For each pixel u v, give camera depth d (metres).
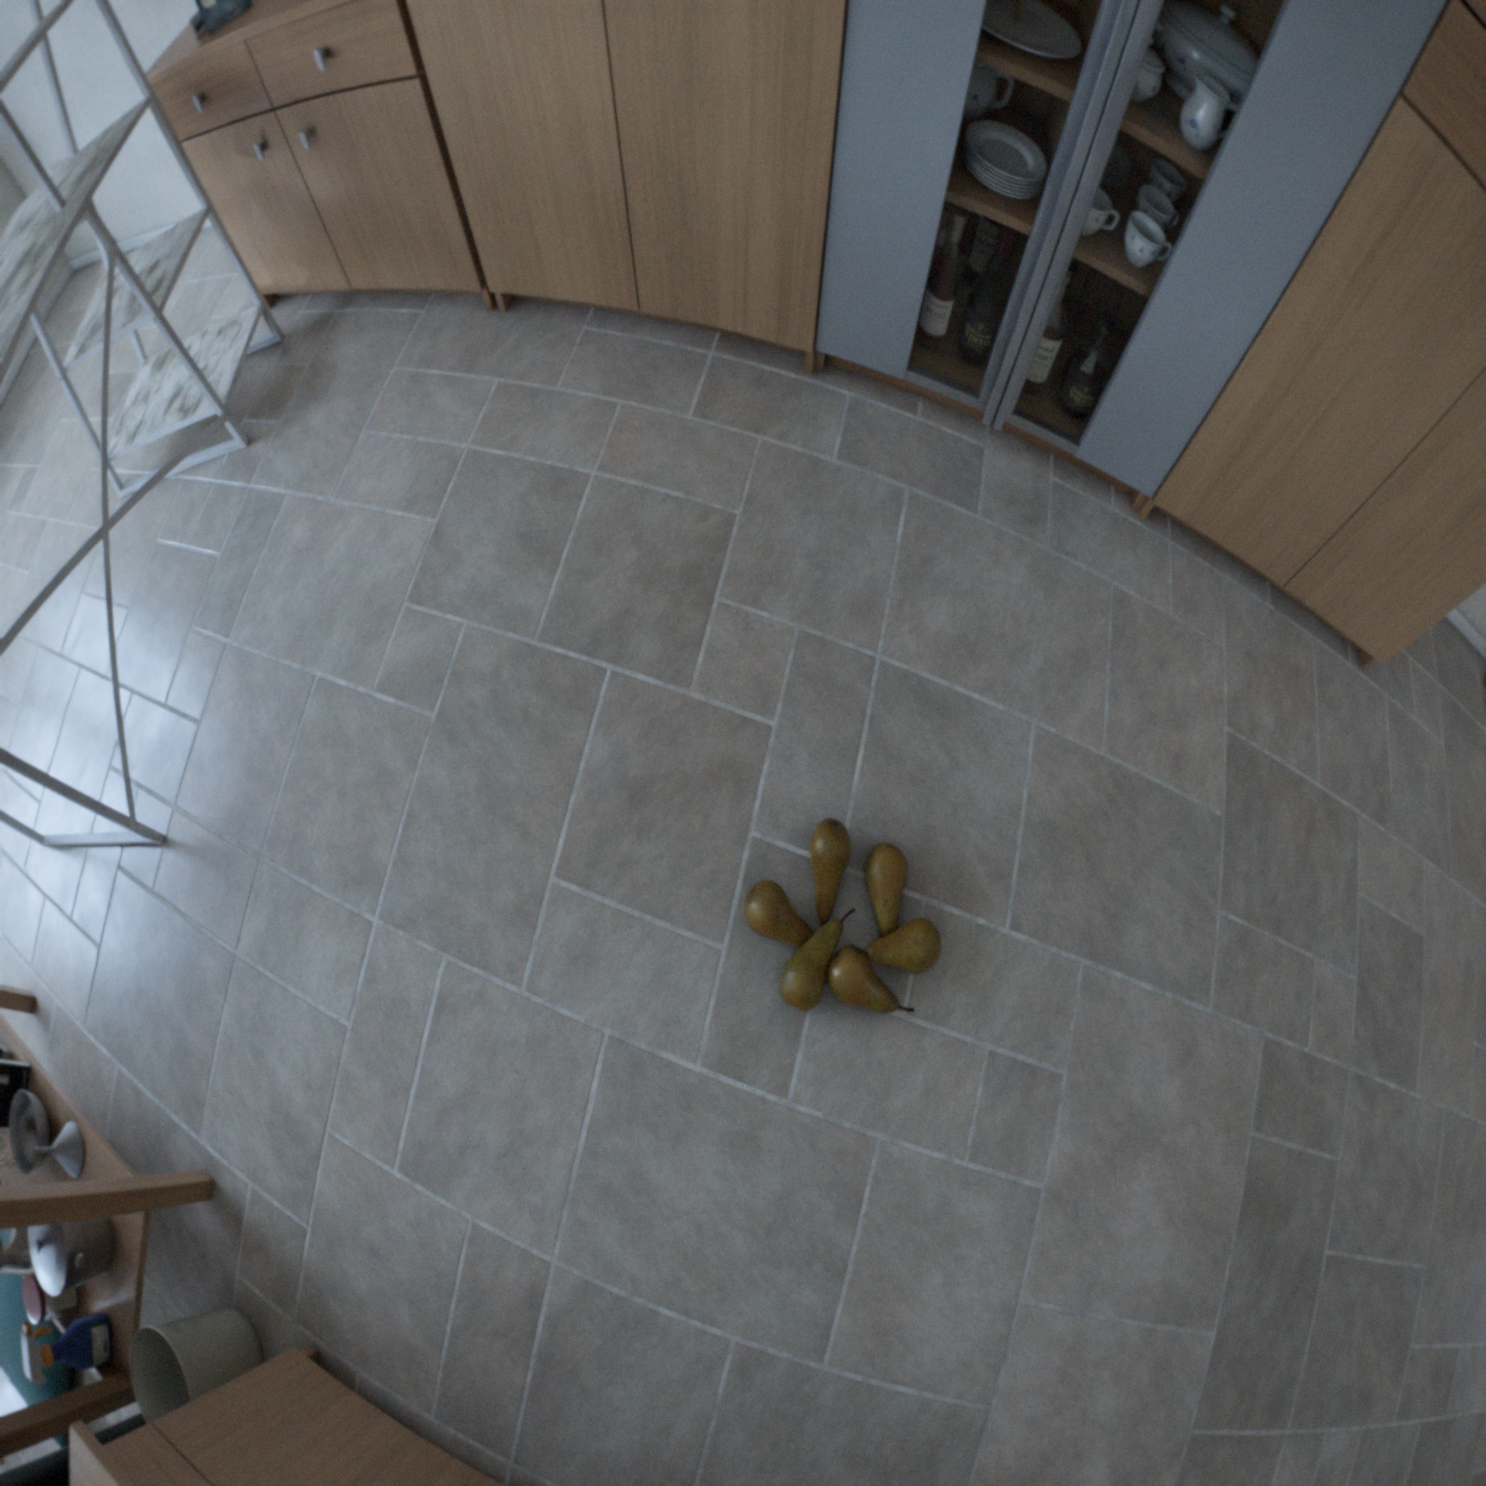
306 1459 0.730
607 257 1.231
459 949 1.163
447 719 1.244
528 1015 1.142
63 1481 0.628
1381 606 1.064
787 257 1.127
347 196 1.148
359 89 0.909
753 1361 1.032
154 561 1.356
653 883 1.182
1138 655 1.257
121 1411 0.961
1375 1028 1.095
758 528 1.308
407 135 1.010
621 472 1.339
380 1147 1.098
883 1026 1.132
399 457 1.368
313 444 1.392
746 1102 1.113
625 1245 1.070
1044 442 1.332
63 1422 0.622
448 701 1.251
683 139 0.963
